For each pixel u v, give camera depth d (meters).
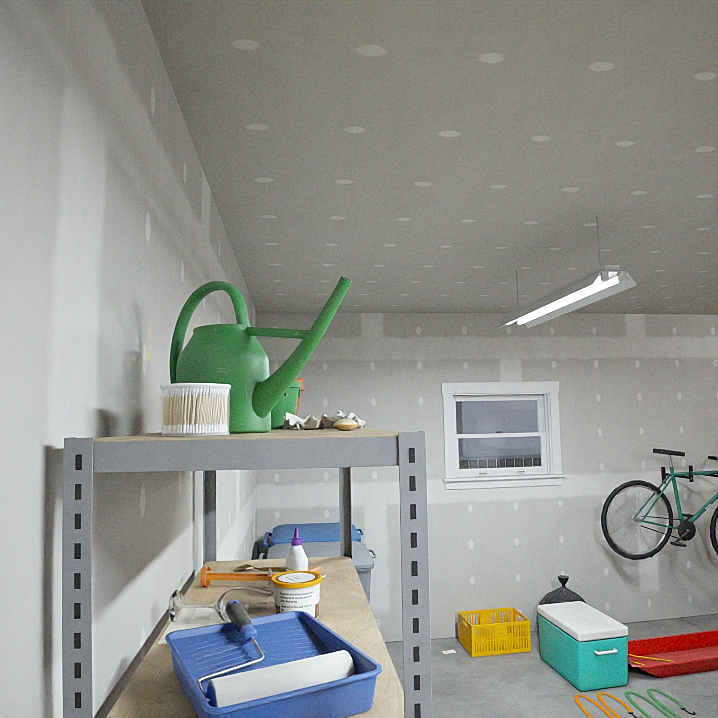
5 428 0.647
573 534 4.983
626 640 3.796
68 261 0.837
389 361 4.959
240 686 0.854
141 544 1.219
